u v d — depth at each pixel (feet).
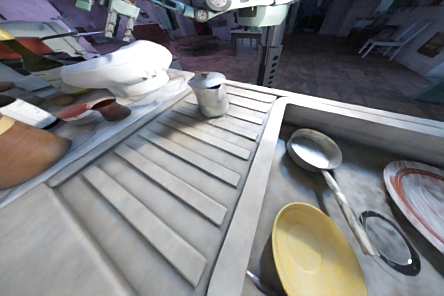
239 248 0.512
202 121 1.158
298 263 0.720
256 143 0.951
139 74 1.199
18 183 0.717
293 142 1.379
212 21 20.405
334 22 15.769
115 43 16.109
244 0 1.526
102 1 1.385
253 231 0.551
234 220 0.581
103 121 1.149
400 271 0.694
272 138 0.949
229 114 1.207
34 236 0.555
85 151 0.898
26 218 0.606
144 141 0.992
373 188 1.019
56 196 0.685
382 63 7.996
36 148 0.749
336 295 0.611
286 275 0.653
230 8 1.508
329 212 0.906
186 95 1.523
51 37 2.133
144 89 1.516
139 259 0.514
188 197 0.670
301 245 0.774
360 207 0.924
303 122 1.451
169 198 0.681
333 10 15.052
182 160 0.855
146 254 0.524
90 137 1.001
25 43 1.956
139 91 1.493
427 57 6.477
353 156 1.244
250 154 0.879
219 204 0.646
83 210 0.648
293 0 1.679
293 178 1.095
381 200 0.955
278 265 0.642
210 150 0.912
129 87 1.405
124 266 0.500
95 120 1.153
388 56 9.103
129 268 0.496
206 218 0.611
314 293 0.623
